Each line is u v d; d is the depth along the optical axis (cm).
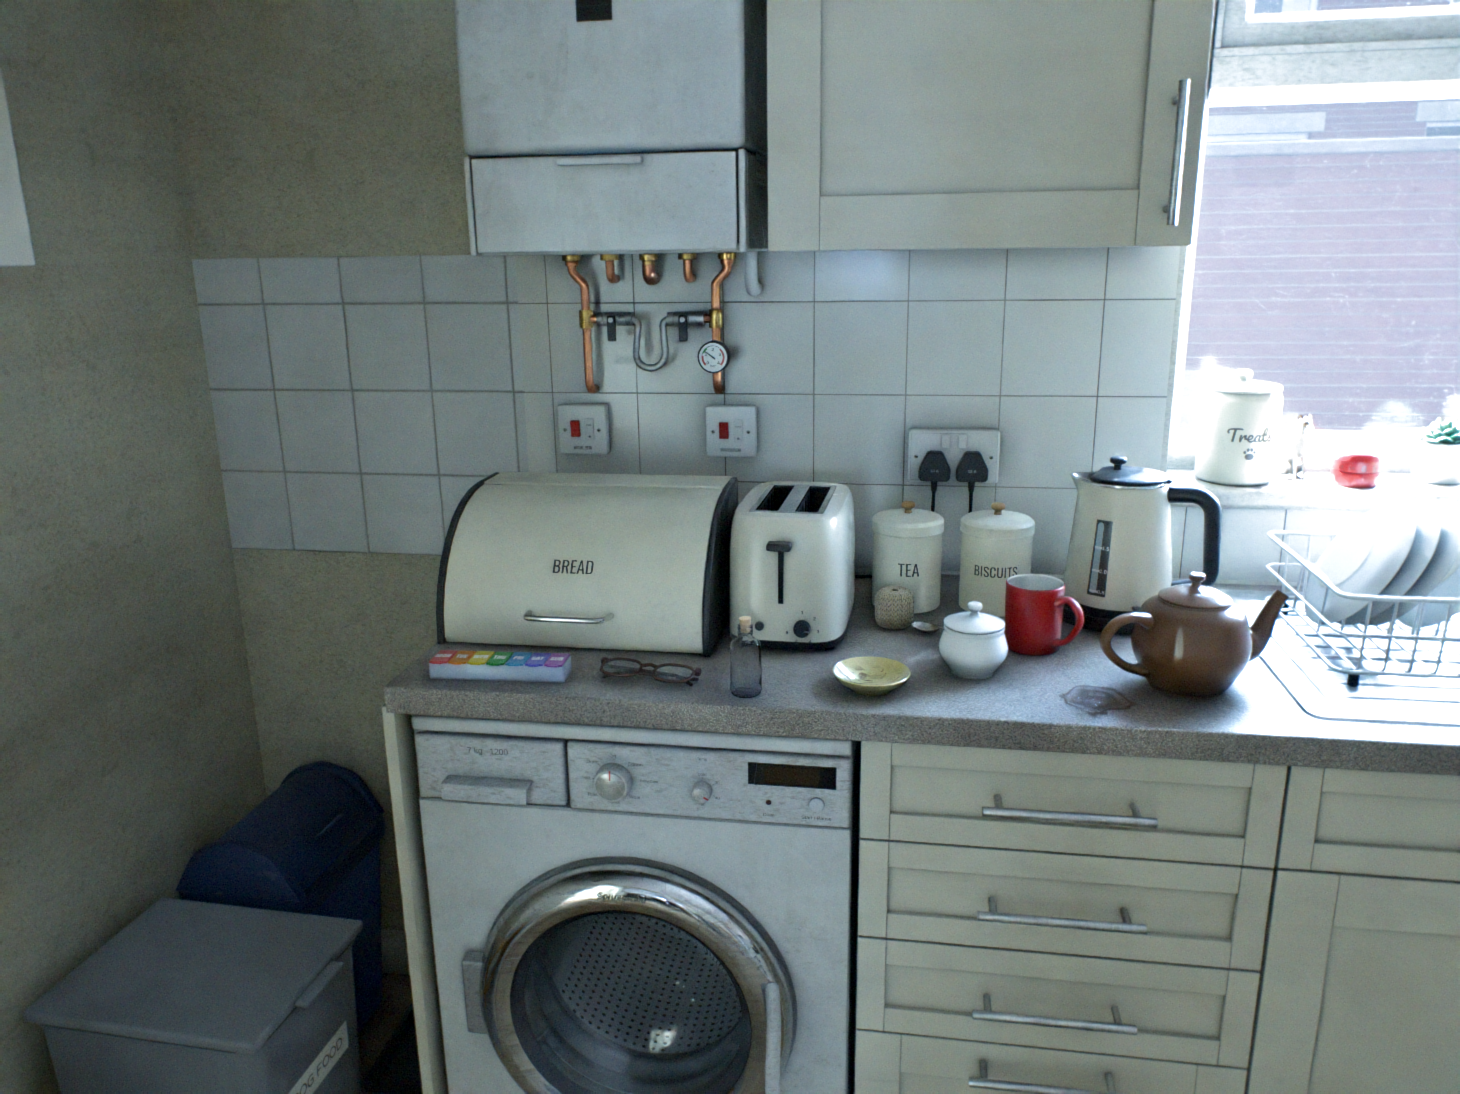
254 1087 153.9
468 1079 163.8
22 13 157.8
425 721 148.4
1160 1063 141.3
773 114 143.9
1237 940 135.0
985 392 178.6
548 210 153.1
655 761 144.0
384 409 197.5
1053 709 133.1
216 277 196.2
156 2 184.9
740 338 182.8
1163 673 134.7
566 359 188.8
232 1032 152.4
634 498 162.4
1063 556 183.5
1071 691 138.3
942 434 177.7
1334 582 151.6
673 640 152.2
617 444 191.3
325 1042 169.9
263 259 193.8
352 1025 177.8
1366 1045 136.7
